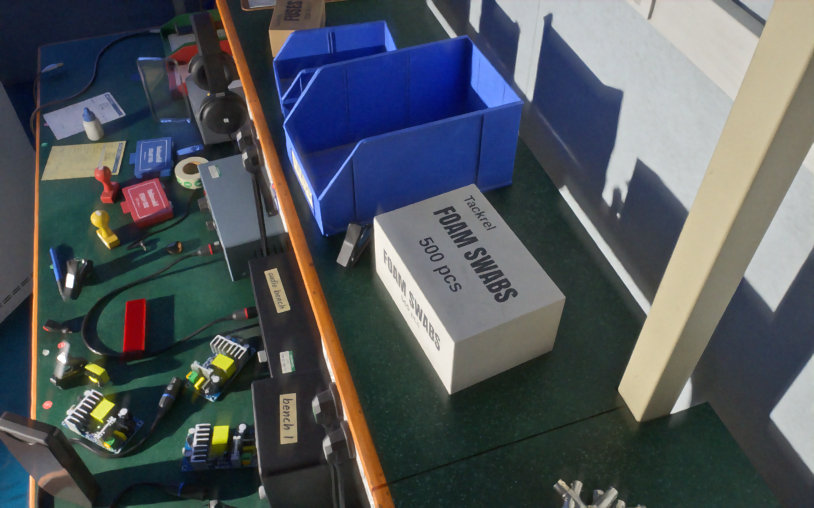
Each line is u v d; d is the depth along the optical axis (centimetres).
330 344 72.0
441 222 72.0
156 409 109.1
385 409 67.0
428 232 71.1
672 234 75.1
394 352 71.4
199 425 104.2
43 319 120.3
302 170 83.3
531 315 64.9
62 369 113.7
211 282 126.3
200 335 118.5
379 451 64.1
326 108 87.8
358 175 77.9
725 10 57.8
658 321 58.9
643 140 76.1
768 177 44.9
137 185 140.6
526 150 93.0
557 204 86.2
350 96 88.0
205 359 115.3
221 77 118.4
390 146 76.8
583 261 80.0
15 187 188.8
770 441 67.8
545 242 81.9
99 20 278.6
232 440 104.7
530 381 69.3
